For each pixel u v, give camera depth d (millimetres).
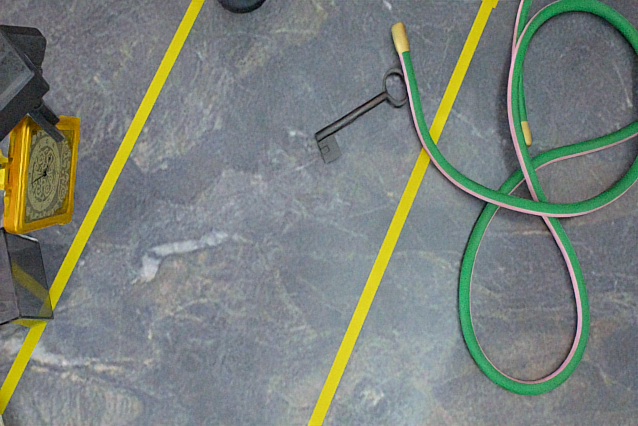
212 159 660
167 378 626
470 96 680
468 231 658
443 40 689
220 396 625
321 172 662
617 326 648
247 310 638
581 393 637
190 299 638
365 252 651
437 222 658
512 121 651
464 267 641
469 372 636
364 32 687
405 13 692
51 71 669
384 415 627
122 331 631
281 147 665
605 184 670
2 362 623
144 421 619
